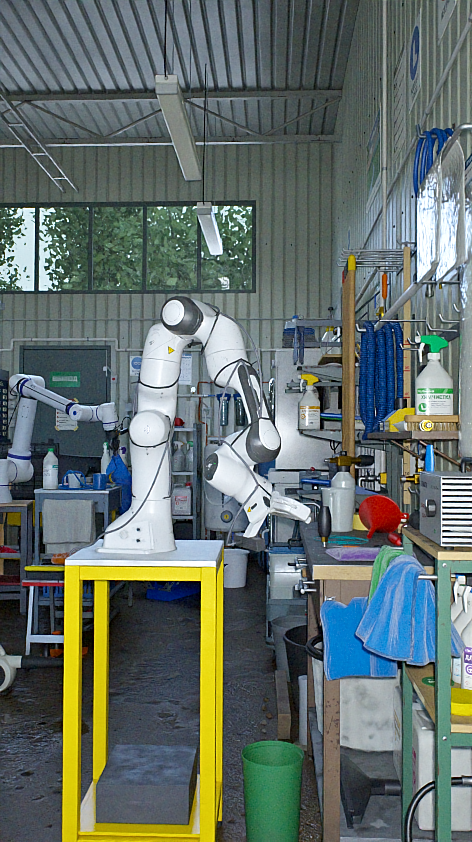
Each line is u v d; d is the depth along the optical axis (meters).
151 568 1.947
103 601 2.298
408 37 3.136
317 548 2.151
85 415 4.851
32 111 6.679
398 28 3.390
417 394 2.180
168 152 7.420
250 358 7.343
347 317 3.063
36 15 5.192
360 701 2.364
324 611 1.848
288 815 2.114
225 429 7.345
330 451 5.249
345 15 5.139
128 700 3.374
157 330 2.110
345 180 5.891
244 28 5.308
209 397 7.353
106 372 7.383
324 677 1.886
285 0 4.966
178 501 6.971
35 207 7.486
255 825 2.122
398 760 2.180
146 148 7.431
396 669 1.813
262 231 7.365
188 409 7.177
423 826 1.904
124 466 4.966
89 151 7.457
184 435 7.357
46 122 6.911
